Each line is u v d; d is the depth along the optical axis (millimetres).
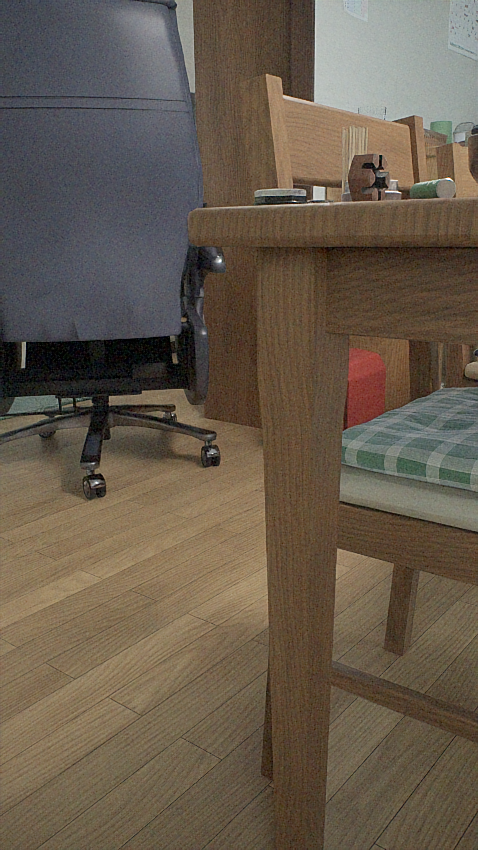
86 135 1692
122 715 1075
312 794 725
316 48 2138
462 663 1190
